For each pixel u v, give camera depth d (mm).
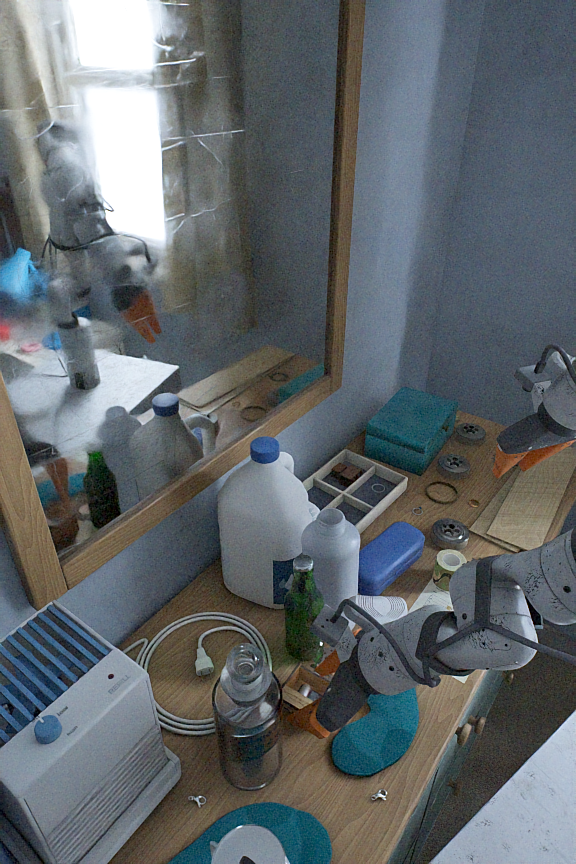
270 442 873
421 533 1057
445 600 992
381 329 1343
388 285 1295
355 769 757
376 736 792
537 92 1226
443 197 1371
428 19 1058
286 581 935
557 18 1150
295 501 876
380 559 1004
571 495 1217
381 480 1249
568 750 892
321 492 1217
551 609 502
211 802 732
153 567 952
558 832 800
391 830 706
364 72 957
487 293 1485
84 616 857
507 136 1297
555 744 900
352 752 773
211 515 1037
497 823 810
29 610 766
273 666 889
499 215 1383
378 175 1102
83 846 632
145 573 940
